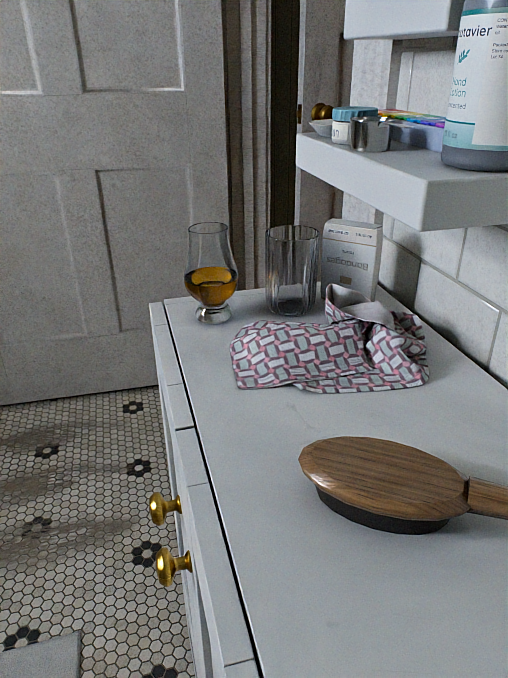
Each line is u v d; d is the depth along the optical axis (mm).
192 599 572
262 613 301
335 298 619
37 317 1721
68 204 1568
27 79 1405
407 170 421
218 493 384
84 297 1715
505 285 511
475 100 391
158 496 534
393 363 522
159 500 530
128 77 1457
